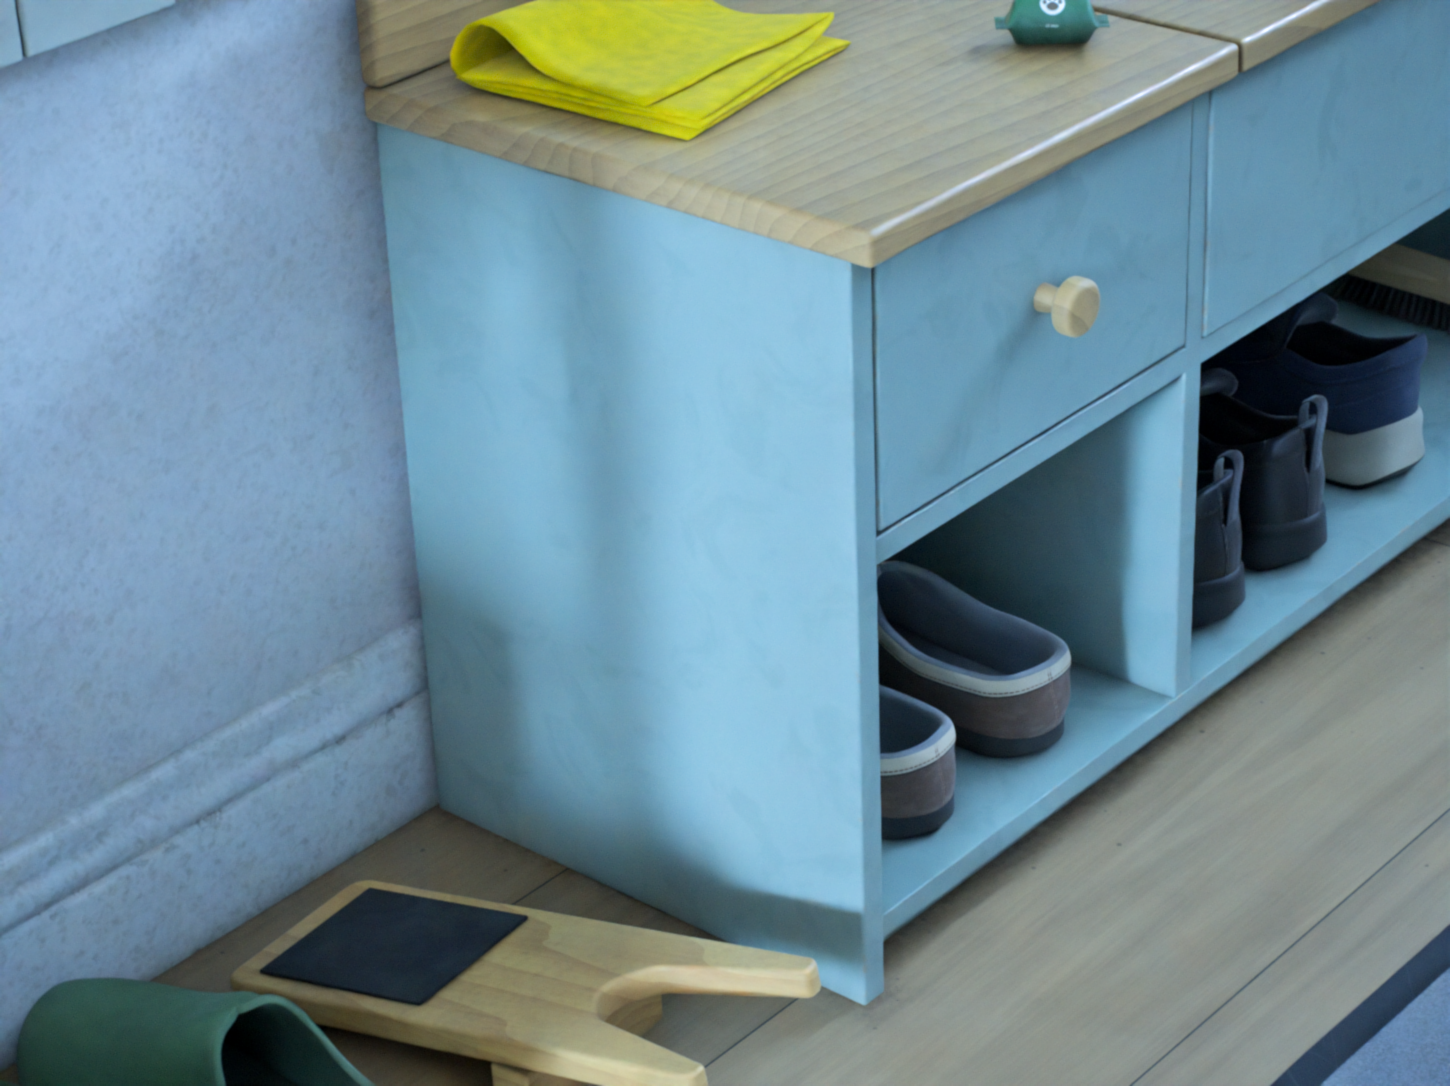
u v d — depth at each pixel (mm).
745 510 1710
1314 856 1916
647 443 1741
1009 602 2042
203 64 1710
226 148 1739
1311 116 1904
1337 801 1967
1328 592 2102
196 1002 1682
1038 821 1897
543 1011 1713
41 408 1691
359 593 1920
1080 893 1892
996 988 1814
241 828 1873
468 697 1934
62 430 1707
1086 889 1896
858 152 1657
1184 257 1838
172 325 1745
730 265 1647
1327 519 2179
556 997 1724
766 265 1630
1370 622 2155
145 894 1828
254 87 1742
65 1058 1687
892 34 1812
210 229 1747
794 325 1634
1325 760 2008
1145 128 1767
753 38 1764
